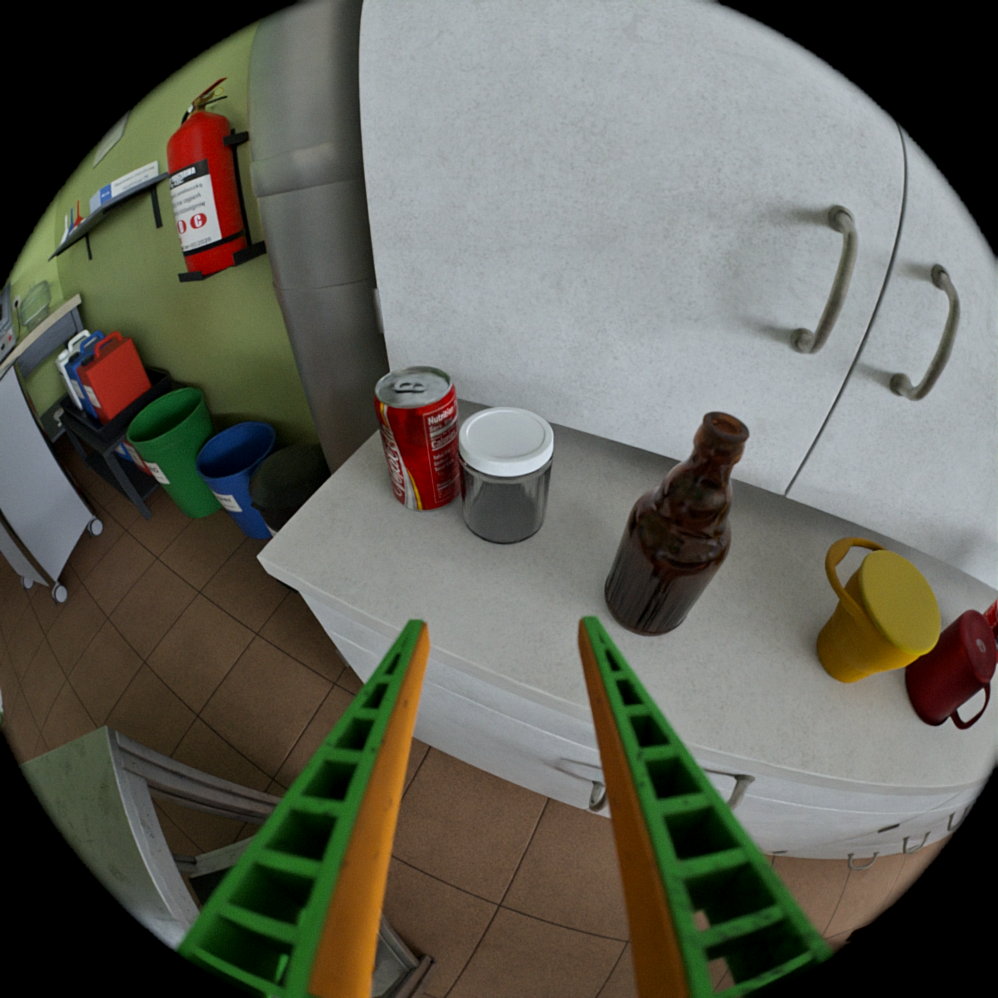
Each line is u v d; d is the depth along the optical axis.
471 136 0.247
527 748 0.490
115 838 0.174
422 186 0.290
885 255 0.181
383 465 0.434
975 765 0.167
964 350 0.180
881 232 0.172
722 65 0.142
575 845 0.759
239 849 0.582
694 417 0.345
